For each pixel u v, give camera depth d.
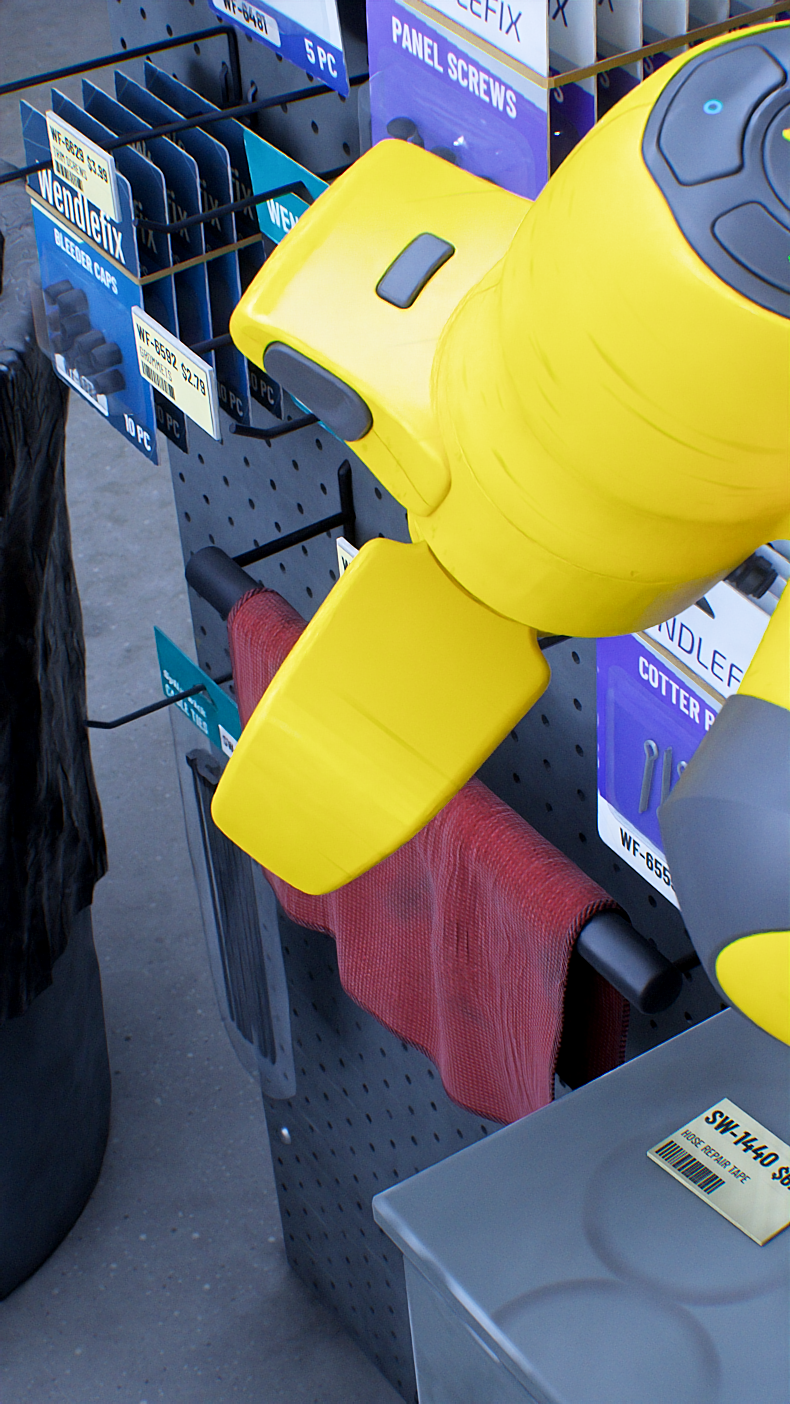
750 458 0.574
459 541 0.671
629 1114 0.925
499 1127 1.505
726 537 0.637
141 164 1.219
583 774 1.253
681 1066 0.939
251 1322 1.905
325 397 0.678
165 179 1.244
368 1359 1.874
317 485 1.372
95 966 1.930
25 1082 1.841
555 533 0.638
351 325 0.667
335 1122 1.730
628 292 0.550
